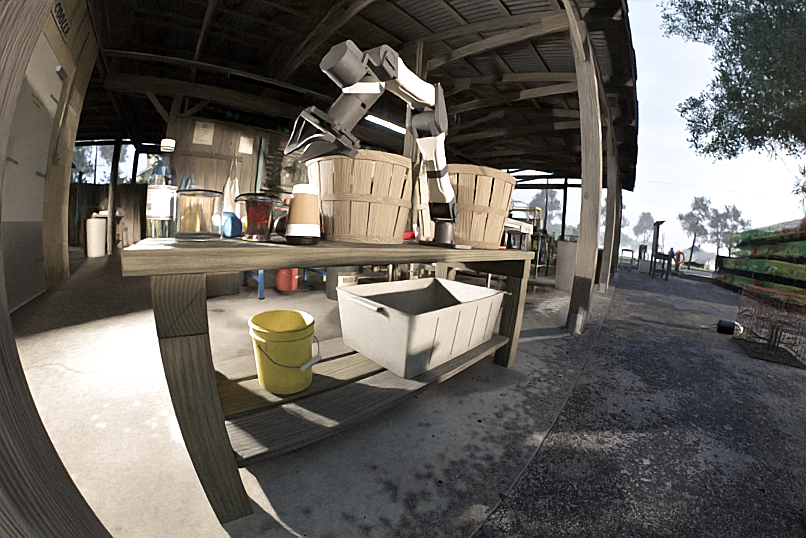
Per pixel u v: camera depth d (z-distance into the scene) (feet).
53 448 0.375
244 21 9.050
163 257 0.922
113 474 1.072
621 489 1.449
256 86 14.465
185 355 1.038
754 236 13.339
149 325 3.915
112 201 11.482
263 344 2.004
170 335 0.971
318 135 1.342
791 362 2.206
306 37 8.809
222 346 3.796
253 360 2.627
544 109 13.945
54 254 4.574
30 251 3.087
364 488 1.732
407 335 2.506
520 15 6.641
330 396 2.211
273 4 7.745
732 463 1.130
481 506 1.568
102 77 6.150
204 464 1.087
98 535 0.369
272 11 8.471
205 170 10.818
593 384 3.321
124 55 5.560
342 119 1.399
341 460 2.012
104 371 2.221
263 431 1.622
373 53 1.343
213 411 1.141
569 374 3.692
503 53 9.775
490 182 3.180
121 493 0.965
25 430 0.261
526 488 1.700
